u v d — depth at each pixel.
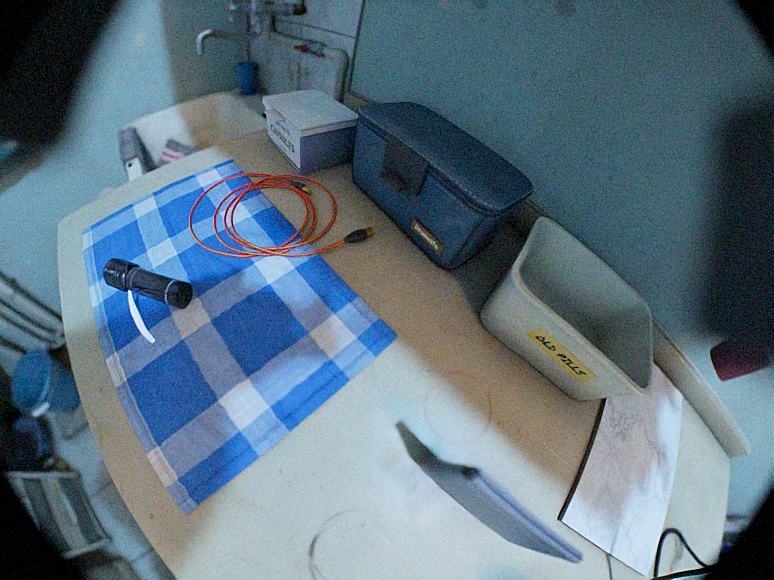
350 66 0.448
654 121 0.197
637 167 0.239
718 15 0.080
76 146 0.419
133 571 0.335
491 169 0.262
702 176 0.181
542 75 0.262
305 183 0.352
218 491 0.138
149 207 0.265
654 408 0.250
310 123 0.306
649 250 0.272
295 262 0.273
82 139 0.424
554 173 0.326
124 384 0.155
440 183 0.245
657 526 0.148
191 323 0.206
